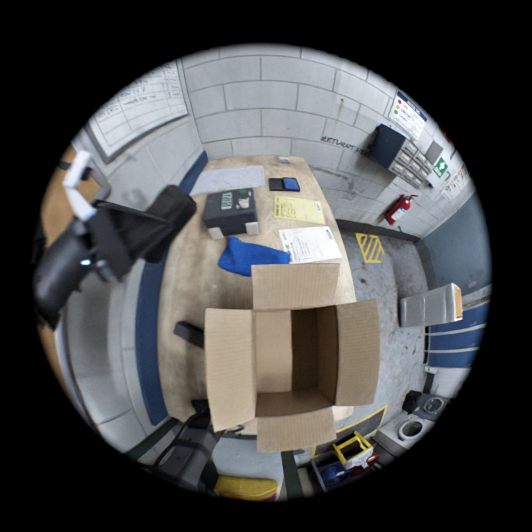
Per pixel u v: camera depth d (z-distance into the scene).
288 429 0.143
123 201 0.203
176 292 0.379
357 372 0.175
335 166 0.718
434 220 0.788
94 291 0.140
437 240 0.886
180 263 0.414
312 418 0.156
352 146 0.514
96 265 0.059
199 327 0.344
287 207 0.487
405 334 0.999
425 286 1.198
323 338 0.291
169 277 0.397
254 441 0.200
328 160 0.682
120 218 0.071
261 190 0.530
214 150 0.626
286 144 0.609
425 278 1.248
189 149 0.454
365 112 0.219
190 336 0.289
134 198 0.241
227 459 0.144
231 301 0.370
